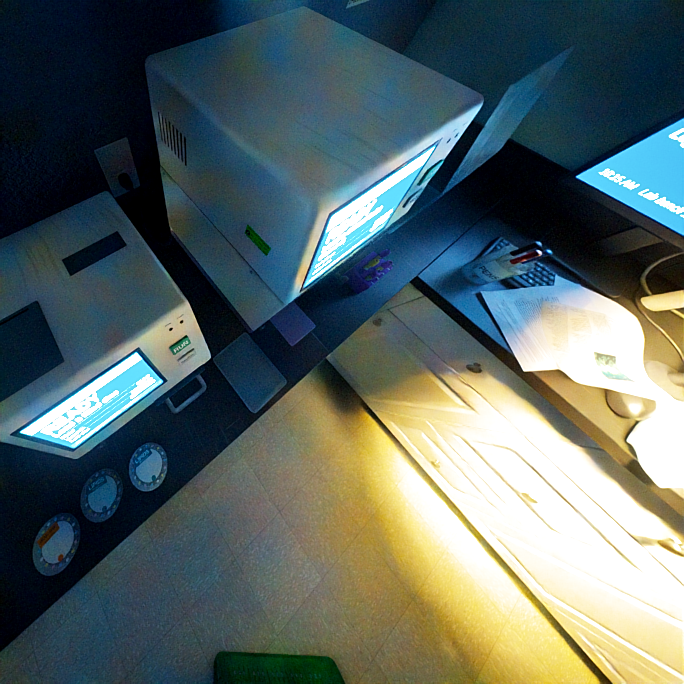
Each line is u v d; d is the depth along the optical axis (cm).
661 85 52.7
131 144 48.1
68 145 41.2
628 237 59.3
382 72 28.6
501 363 59.2
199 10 37.3
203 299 58.6
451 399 77.0
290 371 51.9
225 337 54.8
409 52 81.3
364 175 21.4
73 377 27.2
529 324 57.4
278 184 21.9
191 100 26.3
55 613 96.3
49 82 33.3
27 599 37.0
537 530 76.3
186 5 35.9
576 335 55.4
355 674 91.3
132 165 51.6
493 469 78.5
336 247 28.9
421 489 115.5
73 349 28.4
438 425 87.6
